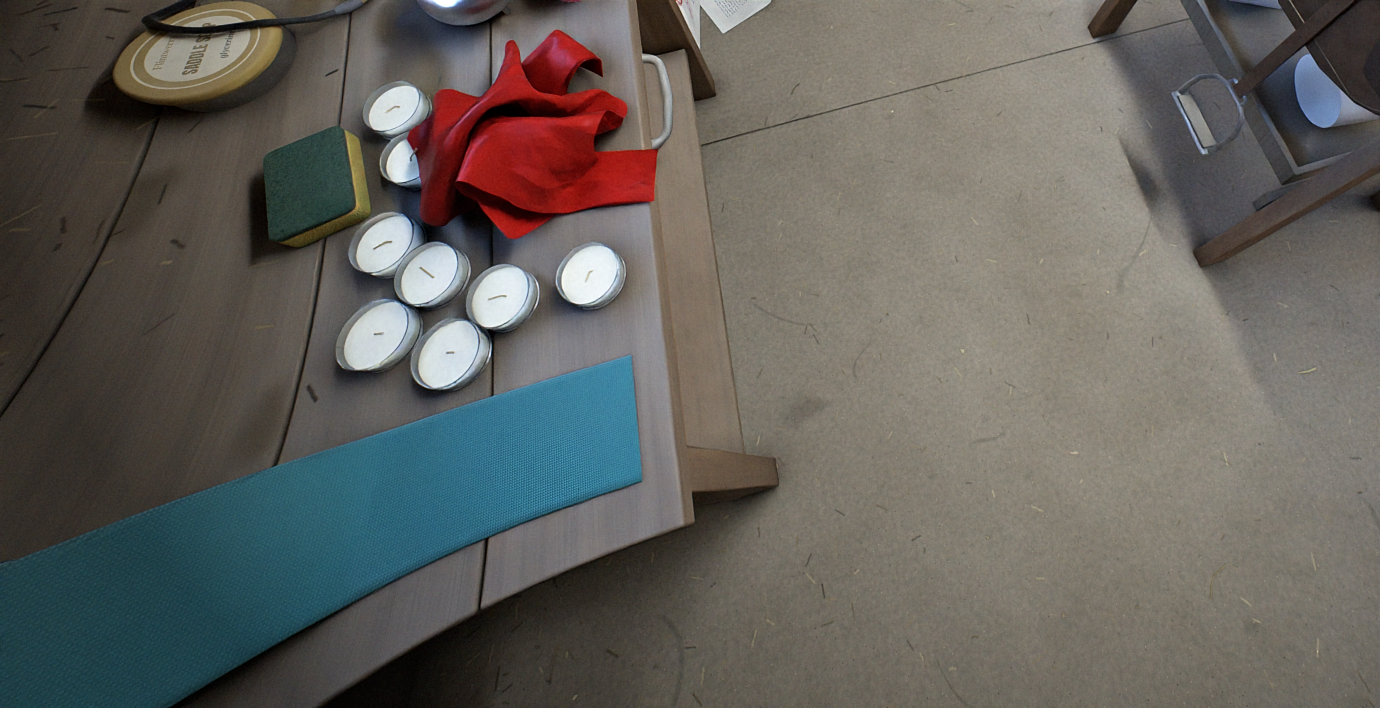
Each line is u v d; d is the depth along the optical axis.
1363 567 1.366
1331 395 1.494
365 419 0.668
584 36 0.859
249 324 0.707
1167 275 1.605
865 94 1.806
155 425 0.676
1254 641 1.313
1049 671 1.284
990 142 1.748
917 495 1.401
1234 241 1.492
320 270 0.732
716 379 1.267
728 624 1.307
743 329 1.541
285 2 0.877
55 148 0.794
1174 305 1.575
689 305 1.325
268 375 0.687
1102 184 1.702
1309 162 1.408
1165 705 1.273
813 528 1.373
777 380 1.495
